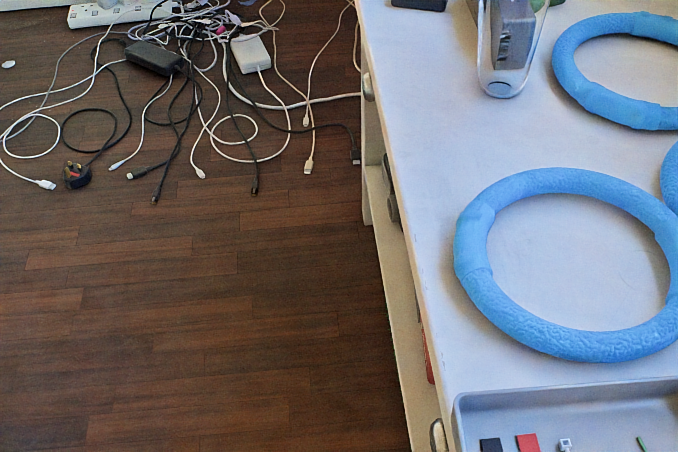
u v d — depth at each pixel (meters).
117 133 1.507
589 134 0.619
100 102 1.584
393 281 1.023
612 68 0.686
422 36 0.732
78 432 1.035
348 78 1.618
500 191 0.539
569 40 0.679
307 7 1.838
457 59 0.702
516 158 0.600
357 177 1.392
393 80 0.681
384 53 0.712
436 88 0.670
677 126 0.603
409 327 0.967
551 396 0.429
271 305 1.186
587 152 0.603
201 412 1.053
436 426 0.509
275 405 1.059
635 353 0.445
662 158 0.596
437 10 0.762
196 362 1.113
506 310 0.463
